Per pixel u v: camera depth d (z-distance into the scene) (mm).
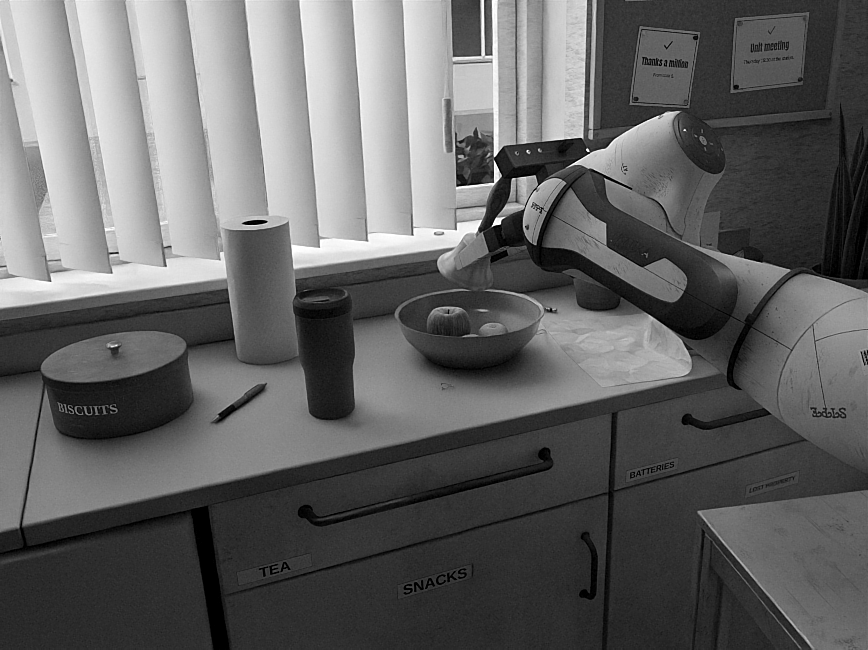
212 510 999
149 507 944
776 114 1748
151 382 1093
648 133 756
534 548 1220
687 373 1226
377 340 1411
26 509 927
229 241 1264
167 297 1390
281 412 1148
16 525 896
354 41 1392
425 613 1178
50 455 1050
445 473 1115
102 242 1346
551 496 1201
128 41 1265
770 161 1802
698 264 587
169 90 1352
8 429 1128
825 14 1721
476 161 4056
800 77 1740
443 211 1576
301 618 1098
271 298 1290
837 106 1826
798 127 1802
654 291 612
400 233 1556
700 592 1017
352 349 1107
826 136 1841
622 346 1336
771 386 555
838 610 826
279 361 1328
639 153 760
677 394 1206
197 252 1441
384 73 1464
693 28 1608
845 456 516
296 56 1374
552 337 1393
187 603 1035
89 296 1315
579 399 1152
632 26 1556
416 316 1384
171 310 1391
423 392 1195
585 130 1600
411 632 1179
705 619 1017
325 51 1428
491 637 1243
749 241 1850
